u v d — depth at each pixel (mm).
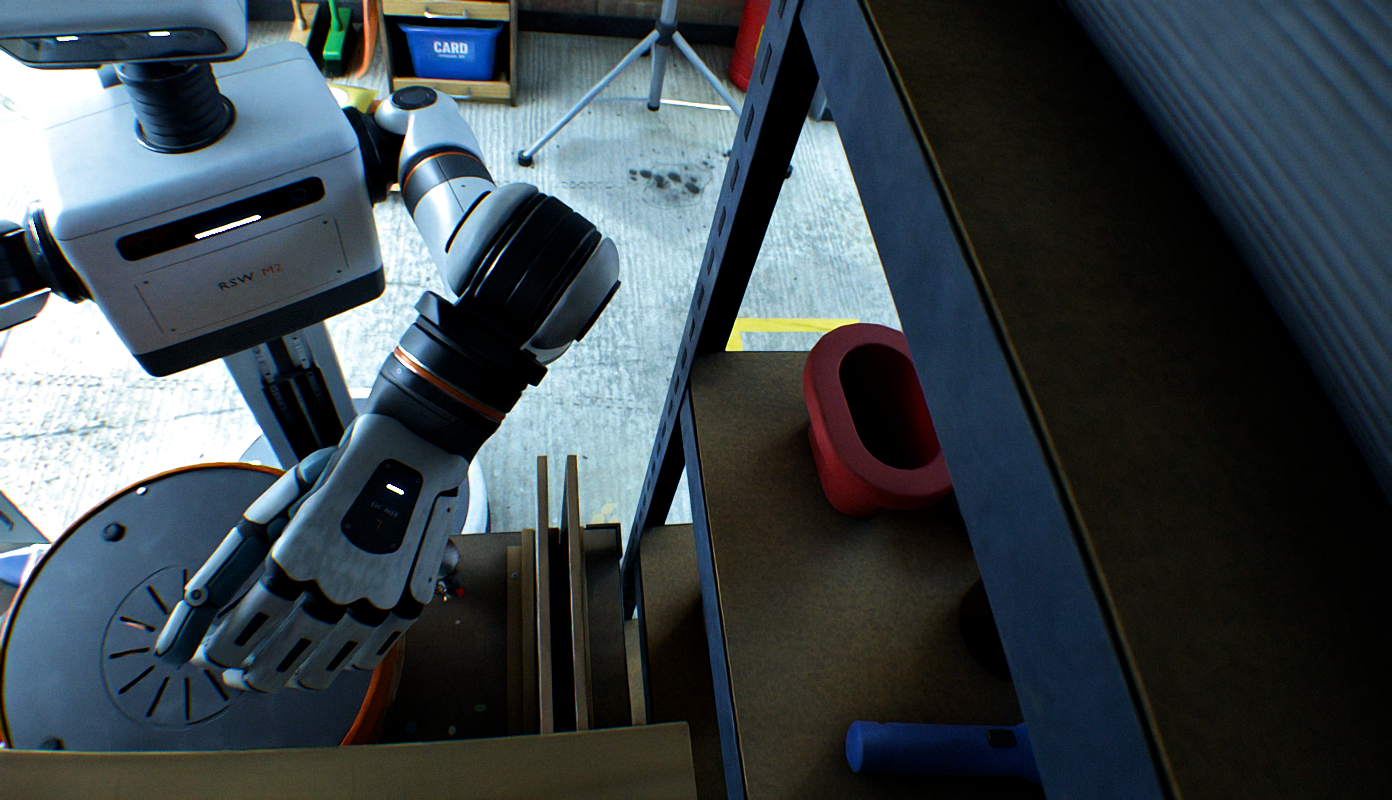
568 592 689
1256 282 241
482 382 359
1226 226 230
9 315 680
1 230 673
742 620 519
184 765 332
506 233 355
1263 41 191
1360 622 177
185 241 728
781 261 2455
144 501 605
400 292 2142
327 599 333
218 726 524
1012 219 235
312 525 332
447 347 355
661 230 2440
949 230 232
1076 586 177
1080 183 252
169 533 594
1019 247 229
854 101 298
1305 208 185
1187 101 221
